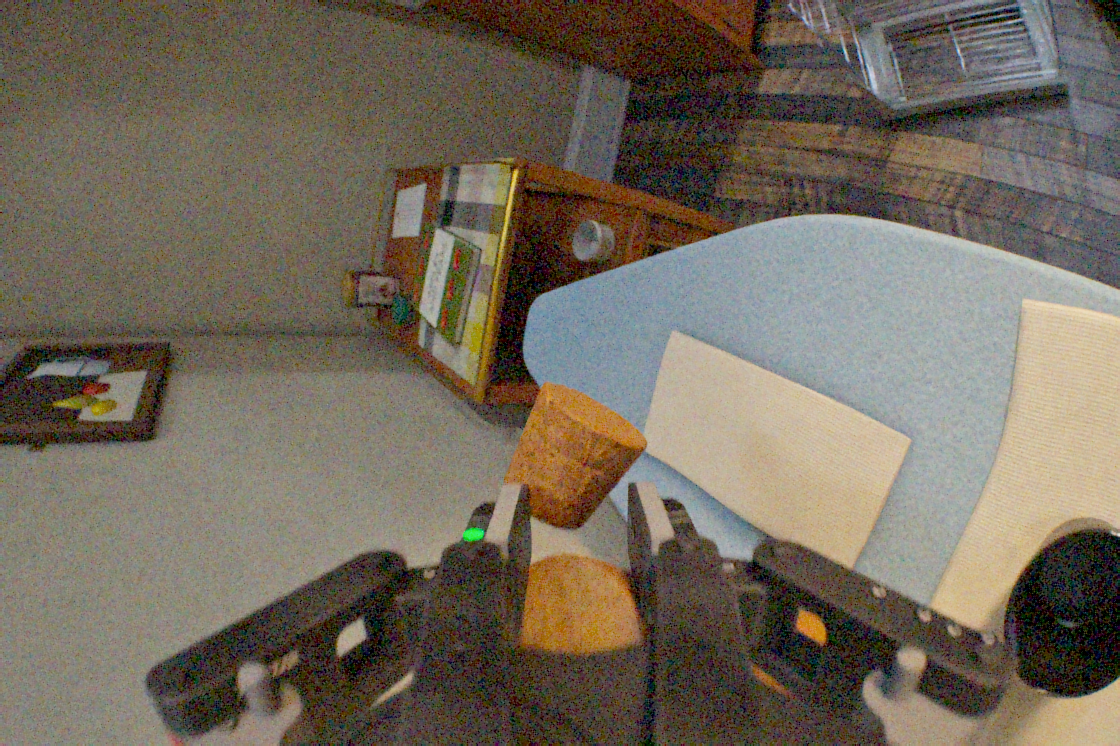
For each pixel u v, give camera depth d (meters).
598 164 1.768
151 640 0.337
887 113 0.966
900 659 0.058
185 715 0.051
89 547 0.402
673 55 1.360
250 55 1.023
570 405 0.147
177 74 0.923
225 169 1.108
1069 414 0.210
